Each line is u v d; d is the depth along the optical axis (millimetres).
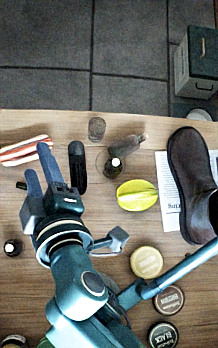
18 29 1565
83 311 338
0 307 738
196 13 1791
